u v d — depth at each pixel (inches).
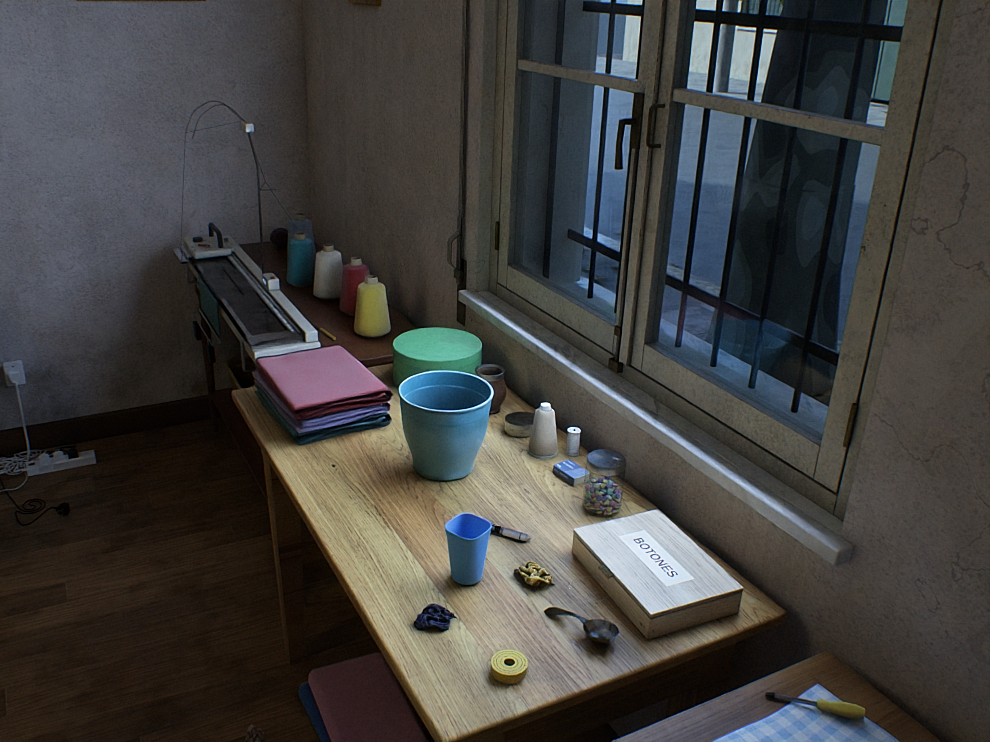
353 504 64.31
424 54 91.37
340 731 78.36
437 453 65.81
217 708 85.15
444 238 94.38
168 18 116.40
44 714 83.28
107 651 91.60
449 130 89.10
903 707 49.56
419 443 65.89
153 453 129.63
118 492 119.65
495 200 85.85
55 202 118.41
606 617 53.79
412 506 64.35
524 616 53.64
